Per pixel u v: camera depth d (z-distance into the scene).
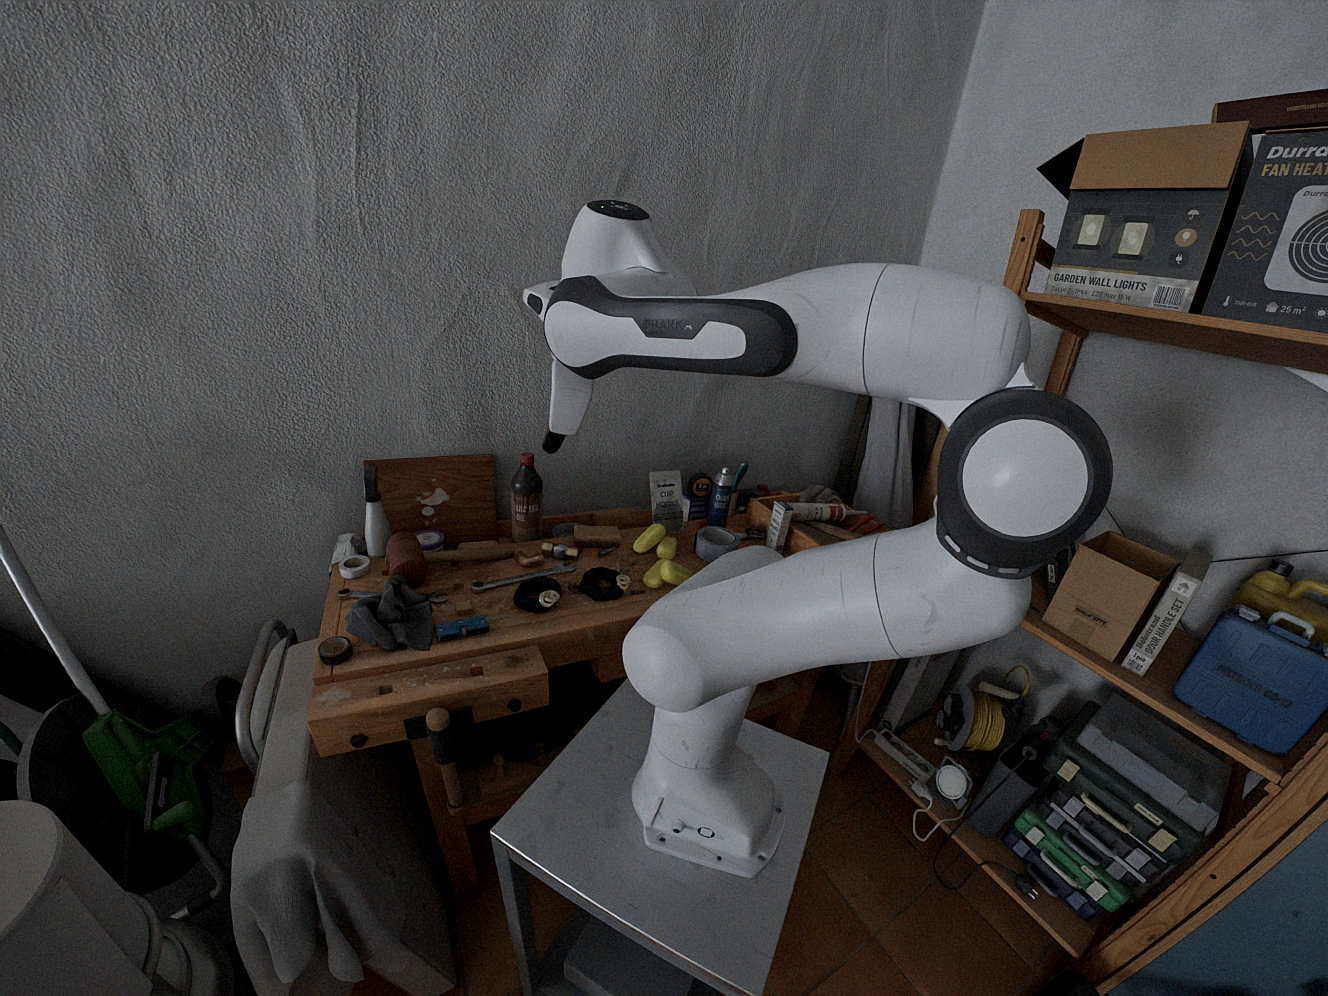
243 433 0.829
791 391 1.553
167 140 0.600
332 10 0.640
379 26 0.685
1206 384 0.963
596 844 0.539
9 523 0.647
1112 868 0.855
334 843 0.579
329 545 1.002
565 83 0.881
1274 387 0.846
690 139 1.061
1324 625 0.664
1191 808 0.726
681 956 0.431
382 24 0.686
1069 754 0.923
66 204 0.557
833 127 1.232
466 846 0.932
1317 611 0.695
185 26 0.549
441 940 0.839
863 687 1.284
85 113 0.528
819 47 1.098
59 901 0.323
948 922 1.064
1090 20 1.033
